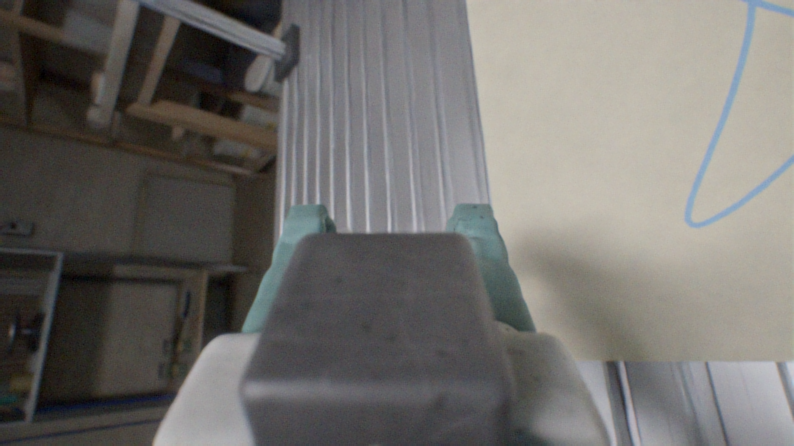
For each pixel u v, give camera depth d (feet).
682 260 0.562
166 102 4.485
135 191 8.759
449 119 0.974
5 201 7.362
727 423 0.501
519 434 0.199
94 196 8.256
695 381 0.564
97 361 7.602
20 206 7.477
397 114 1.145
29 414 5.386
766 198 0.503
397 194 1.092
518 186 0.791
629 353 0.597
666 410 0.552
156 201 8.917
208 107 6.183
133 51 3.573
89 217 8.109
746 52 0.540
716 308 0.525
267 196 8.216
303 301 0.181
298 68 1.815
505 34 0.874
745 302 0.504
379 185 1.164
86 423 7.277
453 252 0.216
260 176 8.227
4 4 5.115
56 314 7.404
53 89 6.758
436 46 1.100
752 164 0.518
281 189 1.731
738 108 0.538
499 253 0.443
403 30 1.194
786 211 0.487
